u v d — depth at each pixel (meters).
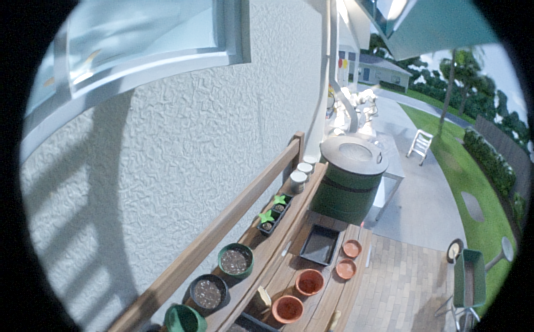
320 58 0.910
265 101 0.529
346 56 4.934
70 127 0.093
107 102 0.143
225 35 0.356
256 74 0.442
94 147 0.141
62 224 0.082
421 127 5.391
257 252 0.491
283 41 0.500
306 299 0.651
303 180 0.672
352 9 1.341
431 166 3.024
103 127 0.148
